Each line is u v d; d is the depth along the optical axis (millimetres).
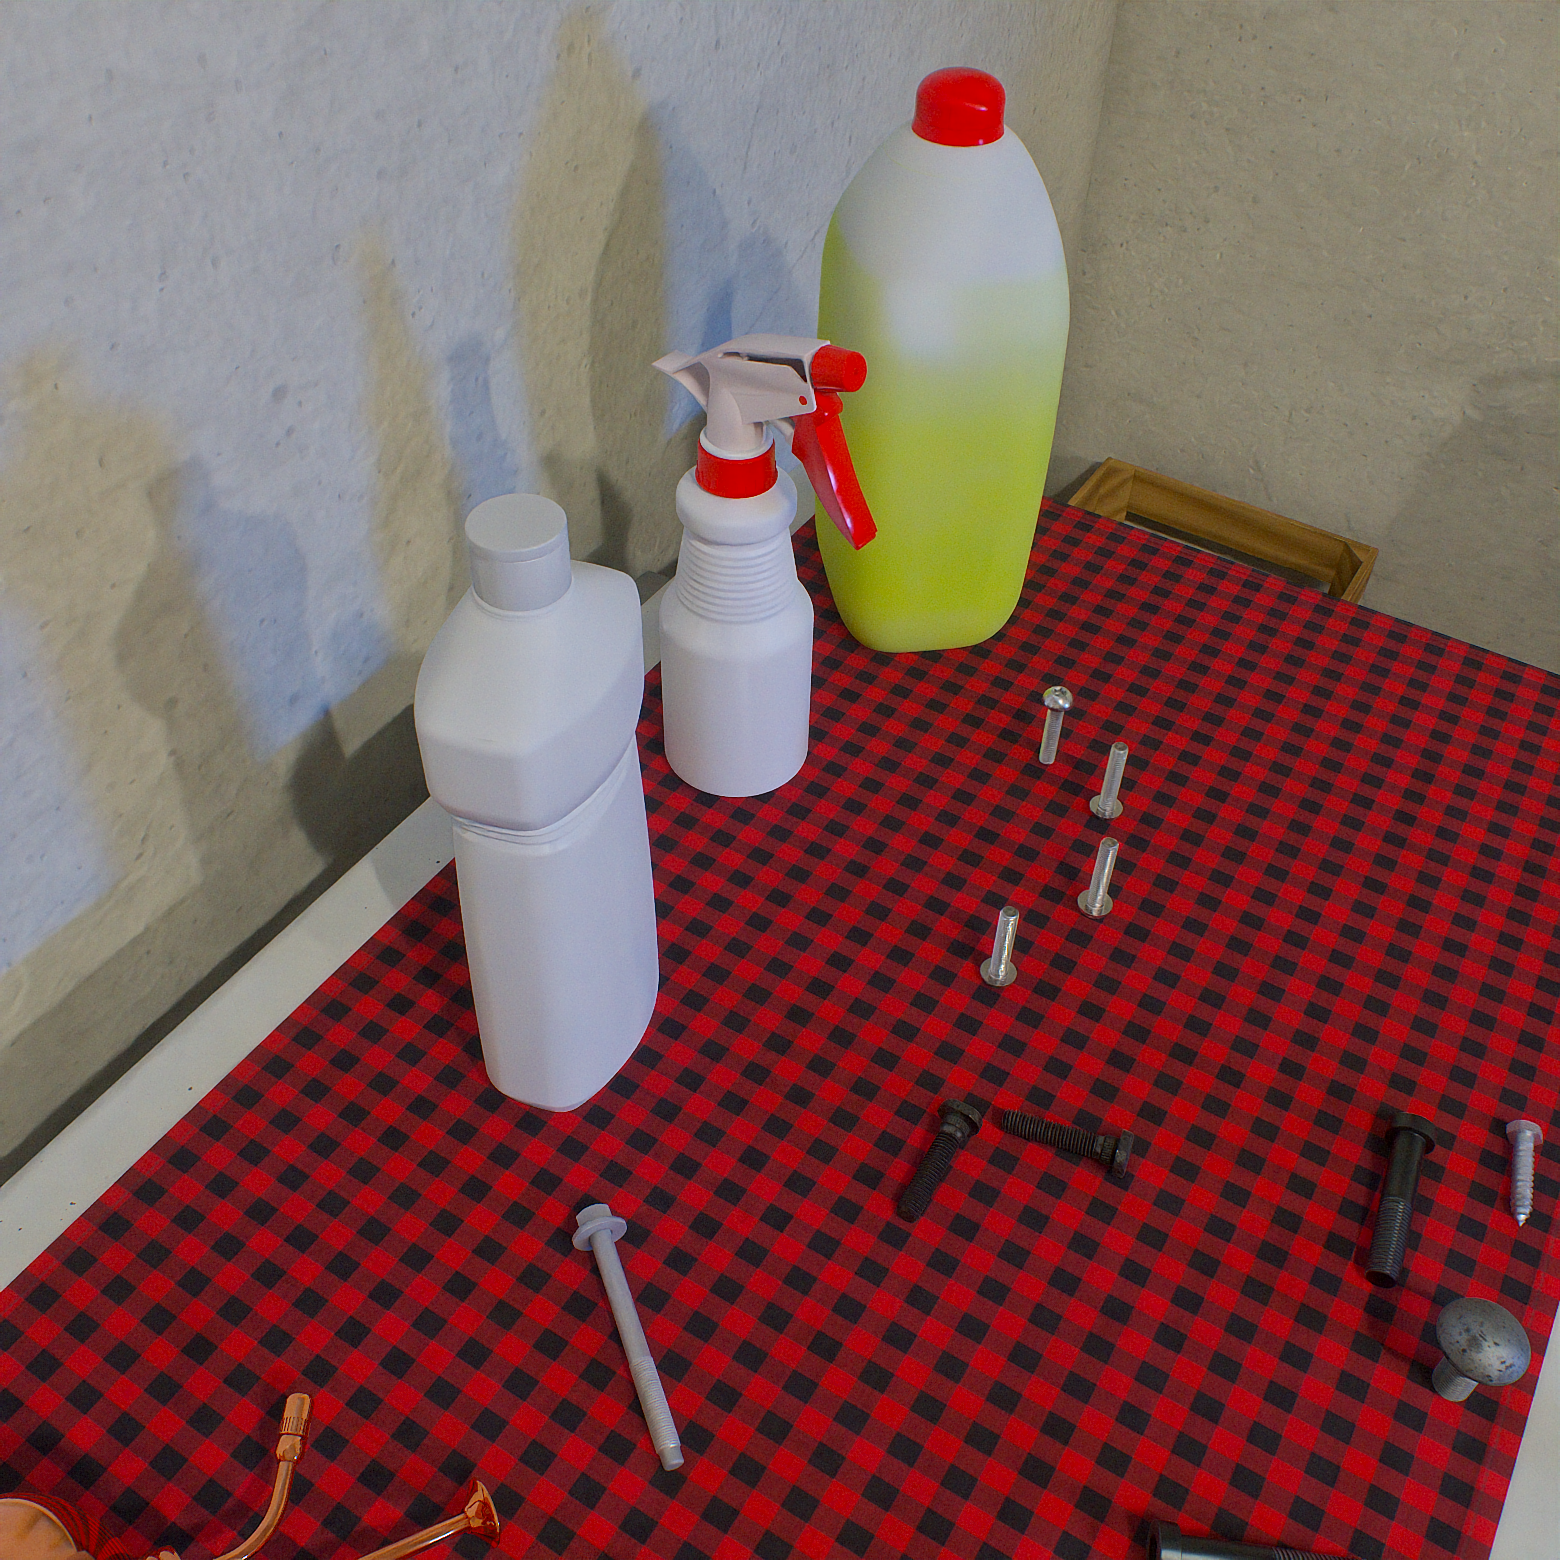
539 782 485
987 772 772
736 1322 563
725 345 621
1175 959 688
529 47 752
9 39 523
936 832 742
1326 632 857
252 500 710
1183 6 1378
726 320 1019
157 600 683
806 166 1031
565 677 483
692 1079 638
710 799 755
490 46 729
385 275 728
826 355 585
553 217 820
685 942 691
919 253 676
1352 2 1302
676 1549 505
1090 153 1497
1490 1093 639
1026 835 742
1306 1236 591
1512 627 1567
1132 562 901
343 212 689
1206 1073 645
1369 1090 640
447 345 787
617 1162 610
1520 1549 510
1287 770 777
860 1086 637
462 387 810
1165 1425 538
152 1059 643
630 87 834
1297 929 702
